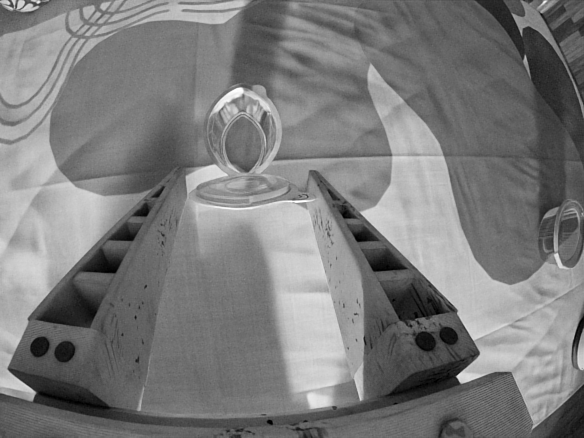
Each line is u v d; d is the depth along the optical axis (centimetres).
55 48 19.0
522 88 28.8
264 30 22.8
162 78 20.5
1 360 14.1
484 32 29.3
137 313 6.1
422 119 24.2
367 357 6.1
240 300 19.1
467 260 22.9
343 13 24.8
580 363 22.9
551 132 28.8
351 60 23.8
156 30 21.0
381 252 7.9
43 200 17.3
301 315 19.7
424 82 25.1
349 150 22.3
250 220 20.1
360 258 7.2
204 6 22.2
